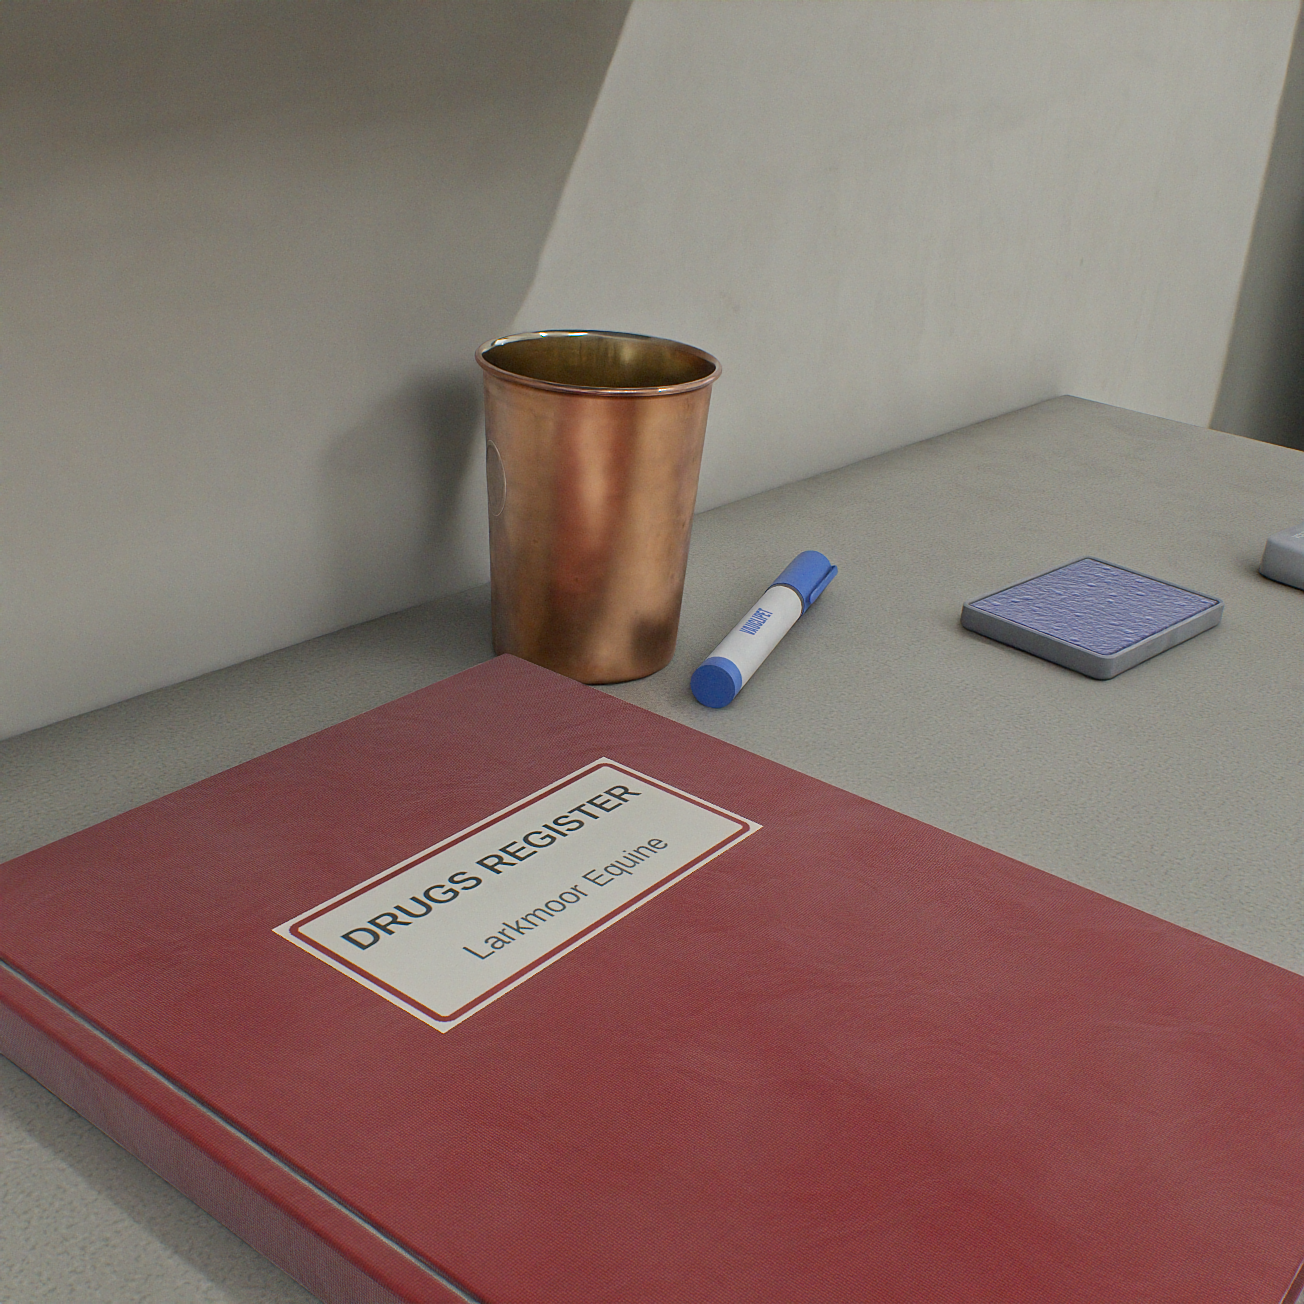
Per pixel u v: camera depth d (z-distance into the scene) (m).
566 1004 0.376
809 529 0.758
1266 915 0.469
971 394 0.950
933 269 0.872
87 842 0.427
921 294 0.870
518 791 0.468
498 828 0.447
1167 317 1.134
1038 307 0.979
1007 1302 0.301
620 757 0.492
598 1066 0.356
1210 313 1.192
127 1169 0.344
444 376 0.621
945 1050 0.369
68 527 0.516
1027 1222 0.320
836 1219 0.318
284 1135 0.329
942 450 0.896
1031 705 0.593
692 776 0.483
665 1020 0.373
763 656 0.597
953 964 0.402
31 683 0.524
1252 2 1.075
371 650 0.599
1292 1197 0.332
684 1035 0.368
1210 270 1.166
